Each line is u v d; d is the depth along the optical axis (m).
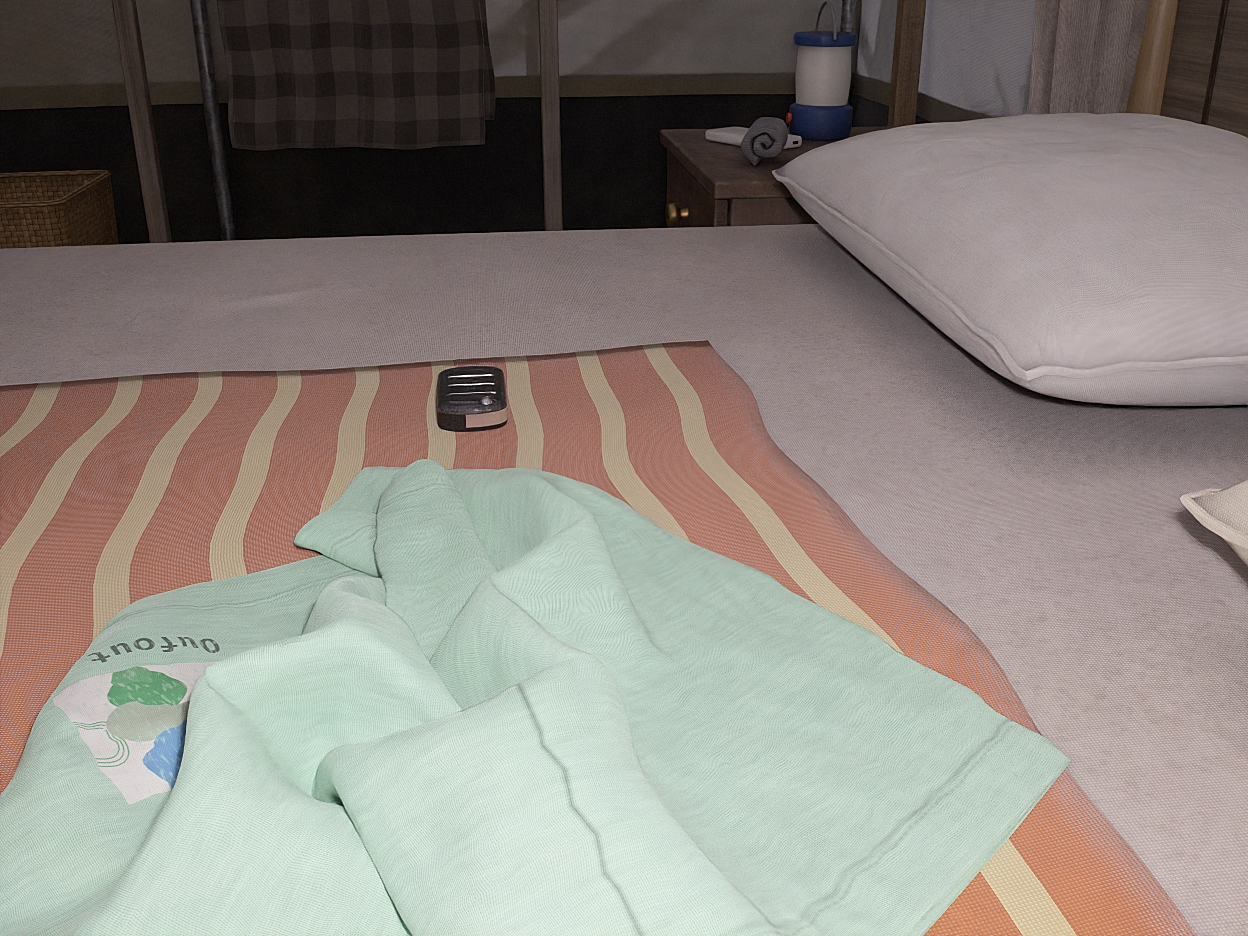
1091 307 0.603
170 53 2.406
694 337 0.836
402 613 0.457
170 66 2.415
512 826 0.299
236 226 2.564
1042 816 0.368
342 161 2.533
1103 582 0.513
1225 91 1.124
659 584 0.500
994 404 0.714
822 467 0.628
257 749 0.338
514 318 0.881
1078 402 0.717
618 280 0.983
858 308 0.905
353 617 0.367
